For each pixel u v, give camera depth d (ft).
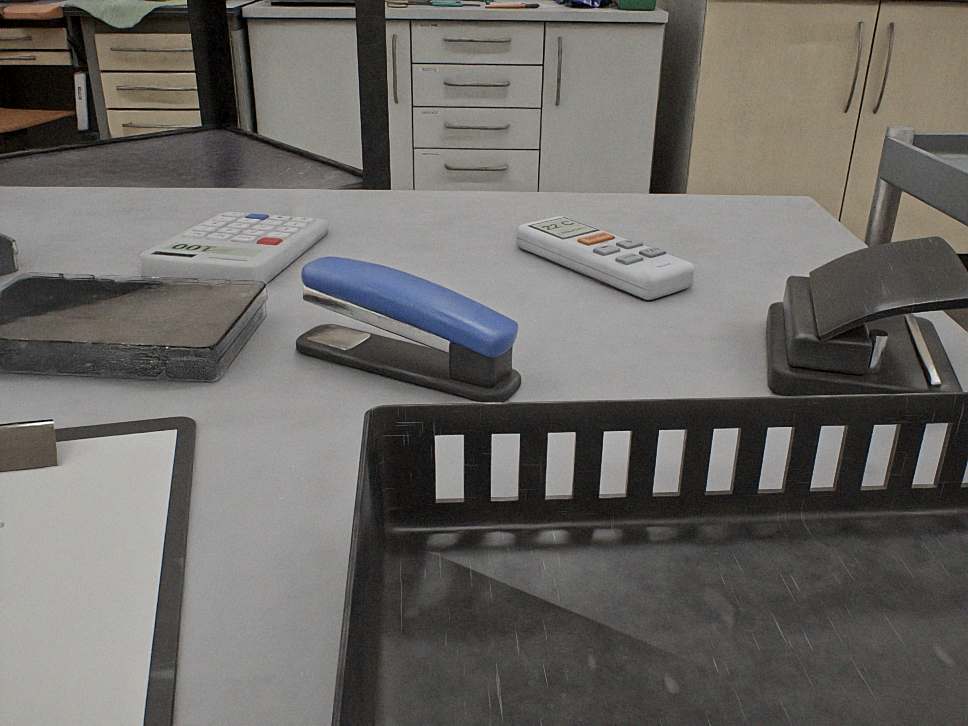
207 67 5.704
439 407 1.223
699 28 8.684
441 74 8.881
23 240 2.475
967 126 8.871
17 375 1.746
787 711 1.005
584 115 9.054
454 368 1.683
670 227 2.646
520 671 1.056
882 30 8.474
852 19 8.432
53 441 1.446
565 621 1.133
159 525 1.297
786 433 1.584
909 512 1.342
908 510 1.342
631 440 1.263
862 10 8.395
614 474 1.460
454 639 1.102
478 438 1.245
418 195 2.918
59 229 2.564
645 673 1.055
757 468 1.296
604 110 9.030
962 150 2.812
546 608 1.154
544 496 1.291
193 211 2.733
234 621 1.143
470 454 1.255
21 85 10.477
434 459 1.254
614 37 8.717
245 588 1.200
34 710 0.989
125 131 8.899
